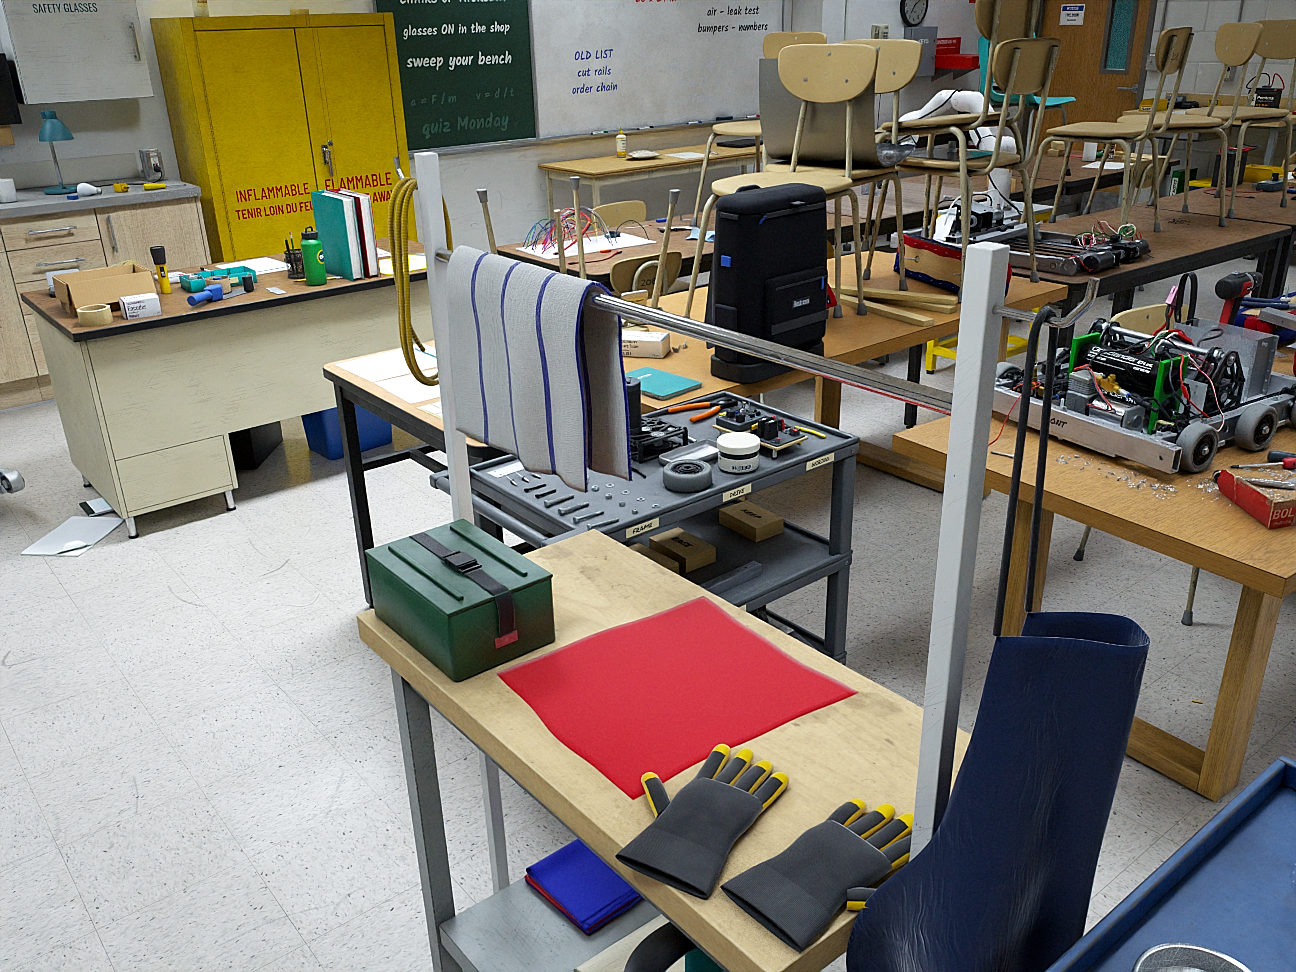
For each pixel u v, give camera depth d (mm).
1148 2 8028
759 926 1089
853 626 3144
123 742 2717
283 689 2915
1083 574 3396
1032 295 3622
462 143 6651
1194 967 936
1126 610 3191
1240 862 1071
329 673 2981
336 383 2941
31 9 4867
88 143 5397
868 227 3806
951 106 5041
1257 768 2527
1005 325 3660
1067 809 1016
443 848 1843
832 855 1142
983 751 975
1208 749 2384
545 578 1539
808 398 4971
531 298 1375
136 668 3026
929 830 1095
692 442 2474
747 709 1424
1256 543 1964
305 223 5734
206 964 2073
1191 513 2084
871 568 3464
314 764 2620
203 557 3641
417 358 3048
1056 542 3600
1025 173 3646
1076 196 6898
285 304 3819
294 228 5705
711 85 7727
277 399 3937
